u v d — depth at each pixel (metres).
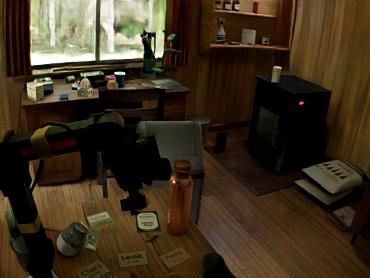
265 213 2.385
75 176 2.514
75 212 1.119
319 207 2.479
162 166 0.719
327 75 3.083
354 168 2.615
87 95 2.299
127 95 1.858
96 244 0.951
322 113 2.865
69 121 2.309
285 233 2.172
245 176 2.856
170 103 2.622
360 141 2.796
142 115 1.961
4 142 0.583
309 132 2.882
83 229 0.933
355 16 2.617
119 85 2.563
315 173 2.559
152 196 1.263
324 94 2.771
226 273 0.497
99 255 0.940
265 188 2.692
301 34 3.323
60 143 0.606
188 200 1.012
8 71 2.409
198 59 3.300
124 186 0.709
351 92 2.830
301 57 3.384
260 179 2.824
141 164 0.652
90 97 2.305
